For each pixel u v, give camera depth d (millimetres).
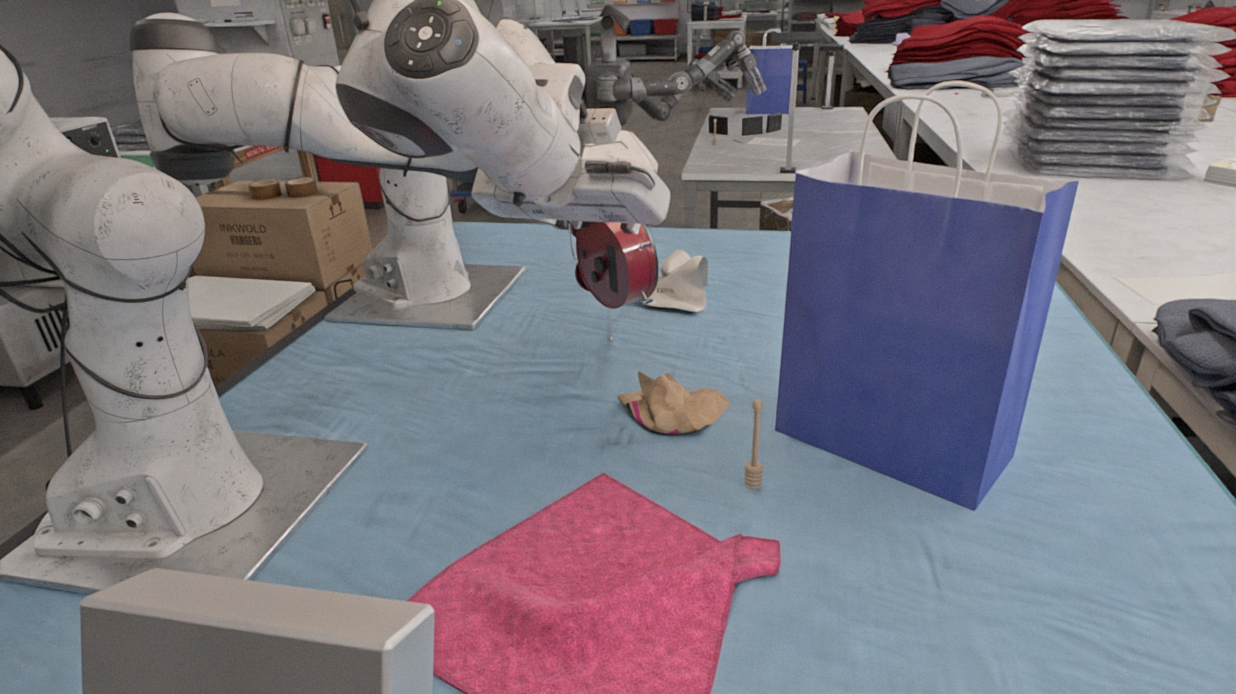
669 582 672
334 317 1267
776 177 2758
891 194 709
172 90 860
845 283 779
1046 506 783
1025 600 669
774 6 13053
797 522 775
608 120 706
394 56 522
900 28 5528
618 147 911
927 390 765
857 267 763
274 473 864
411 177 1208
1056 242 738
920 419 783
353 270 2832
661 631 645
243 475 809
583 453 899
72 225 587
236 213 2581
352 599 198
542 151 614
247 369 1132
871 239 740
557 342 1174
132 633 186
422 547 759
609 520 781
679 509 800
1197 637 624
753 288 1346
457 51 515
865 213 732
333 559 747
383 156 978
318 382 1081
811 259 794
